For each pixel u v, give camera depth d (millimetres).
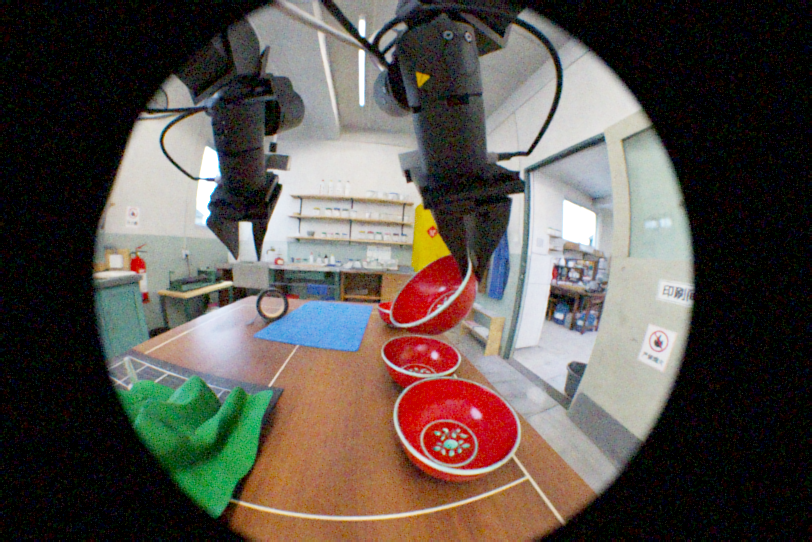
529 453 109
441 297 216
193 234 1549
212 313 353
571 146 968
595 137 752
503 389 1289
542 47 747
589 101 690
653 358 418
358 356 281
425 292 230
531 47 805
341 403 178
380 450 126
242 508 53
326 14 723
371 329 393
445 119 99
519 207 1639
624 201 623
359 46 73
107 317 405
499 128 1805
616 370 617
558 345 2005
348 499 80
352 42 67
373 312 512
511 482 86
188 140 1148
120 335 480
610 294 745
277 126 167
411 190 2785
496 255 1869
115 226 613
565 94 858
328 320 415
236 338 272
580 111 793
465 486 91
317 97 1590
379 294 2546
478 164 120
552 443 702
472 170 122
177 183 1185
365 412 169
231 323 325
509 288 1801
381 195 2582
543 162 1287
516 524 54
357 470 105
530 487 78
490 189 110
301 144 2438
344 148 2549
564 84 826
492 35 66
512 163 1684
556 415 910
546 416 925
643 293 531
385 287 2332
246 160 150
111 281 437
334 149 2529
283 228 2590
